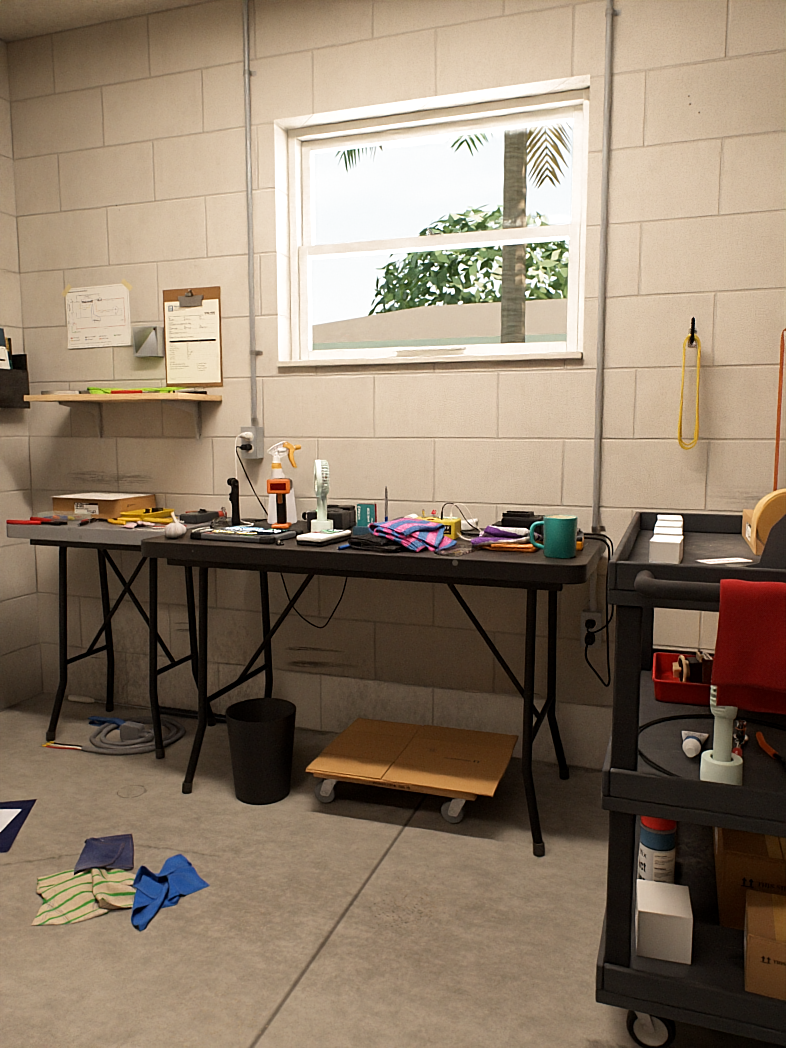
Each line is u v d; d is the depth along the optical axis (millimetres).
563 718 2497
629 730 1264
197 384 2794
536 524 1931
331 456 2661
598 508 2377
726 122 2161
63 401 2757
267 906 1774
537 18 2292
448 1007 1465
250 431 2692
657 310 2273
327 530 2217
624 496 2360
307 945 1640
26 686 3116
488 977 1545
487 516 2506
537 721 2143
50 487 3069
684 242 2229
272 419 2719
